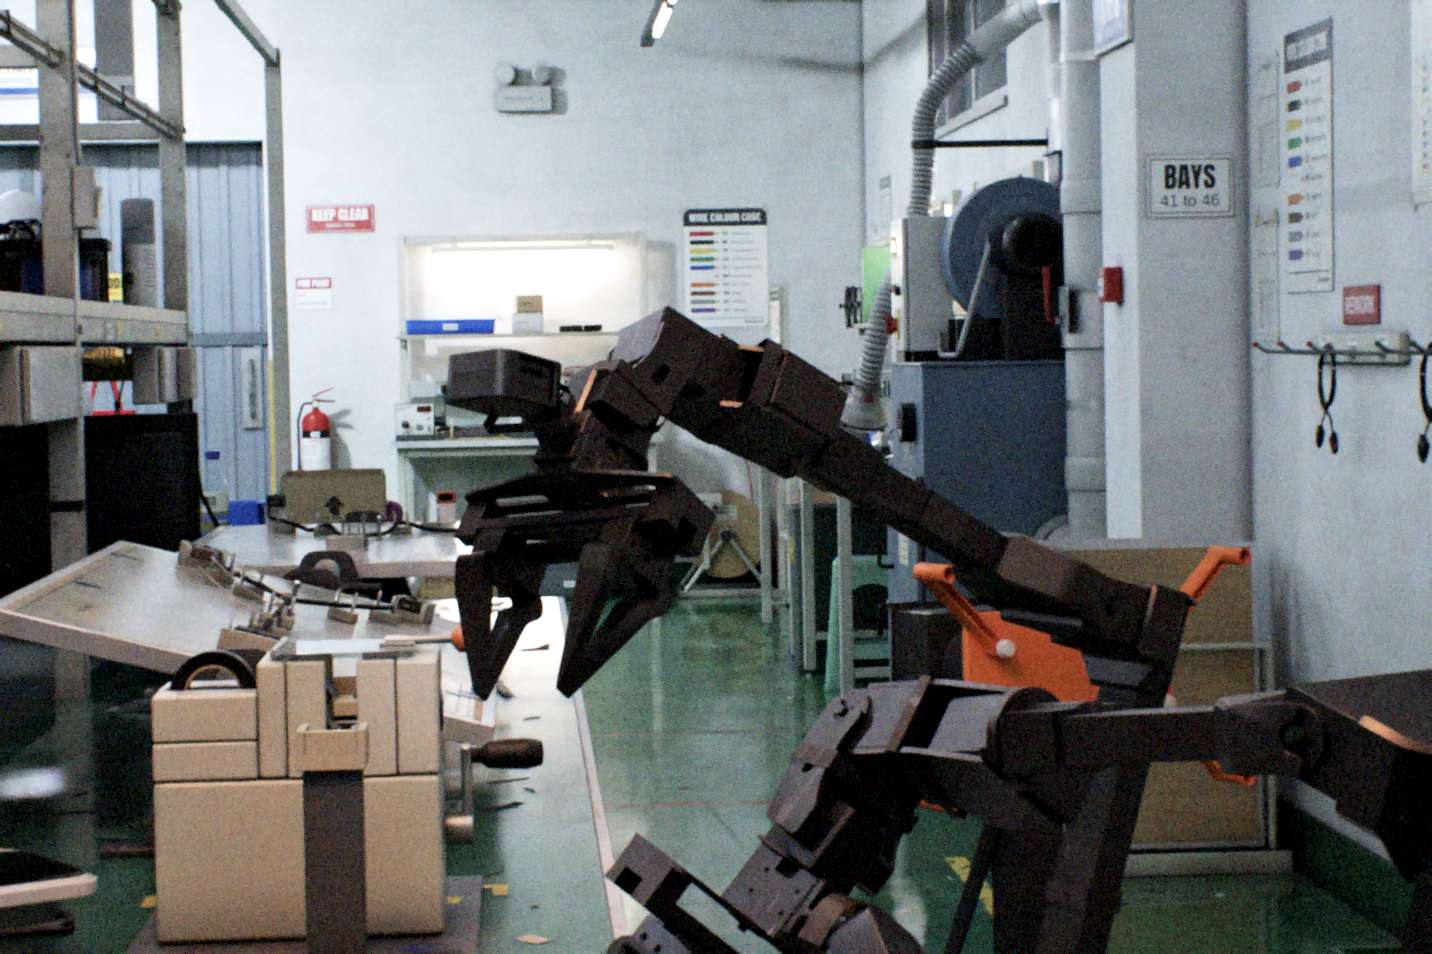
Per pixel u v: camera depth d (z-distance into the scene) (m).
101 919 2.510
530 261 16.161
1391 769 1.198
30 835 2.953
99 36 5.085
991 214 9.248
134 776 3.356
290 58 16.064
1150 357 7.828
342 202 16.103
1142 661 1.865
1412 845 1.217
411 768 2.330
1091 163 8.792
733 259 16.216
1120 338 8.049
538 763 2.380
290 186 16.087
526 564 1.716
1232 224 7.827
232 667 2.363
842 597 10.485
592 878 2.649
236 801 2.324
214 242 16.358
